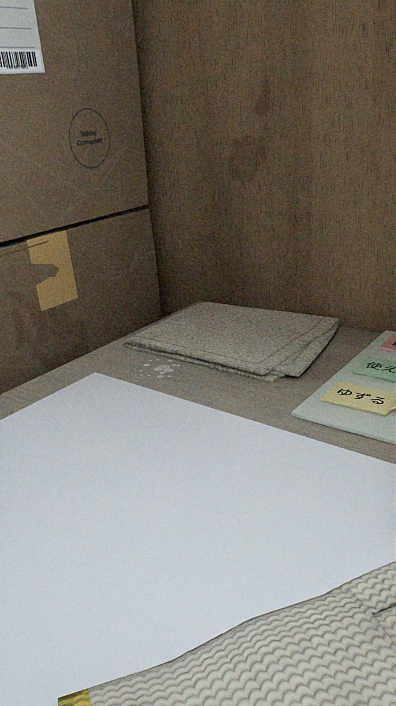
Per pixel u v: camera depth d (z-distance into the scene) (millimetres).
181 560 335
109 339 711
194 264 763
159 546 347
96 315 688
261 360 556
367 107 564
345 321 657
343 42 557
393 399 476
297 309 690
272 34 596
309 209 637
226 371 561
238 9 609
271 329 628
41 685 269
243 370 546
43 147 592
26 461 440
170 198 750
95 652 283
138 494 394
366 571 318
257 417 478
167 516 371
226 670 255
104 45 629
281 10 582
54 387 556
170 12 659
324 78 579
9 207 577
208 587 315
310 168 620
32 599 316
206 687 249
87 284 670
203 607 303
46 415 504
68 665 277
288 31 585
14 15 541
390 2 521
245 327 638
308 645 262
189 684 251
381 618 276
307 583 313
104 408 508
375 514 359
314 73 584
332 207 620
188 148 707
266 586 313
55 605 311
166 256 788
